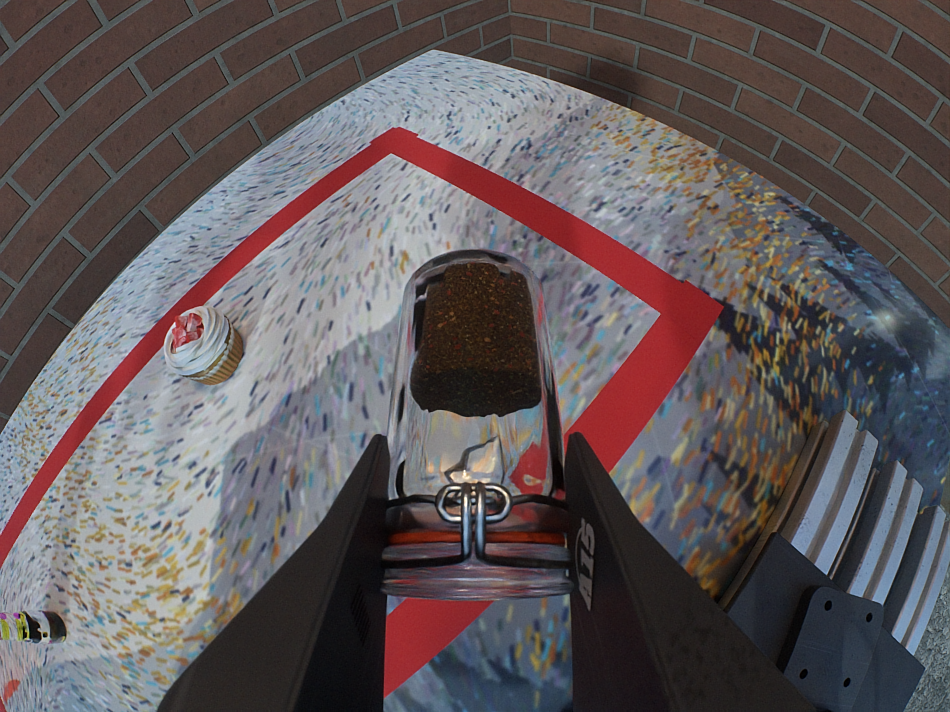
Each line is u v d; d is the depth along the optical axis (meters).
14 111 0.238
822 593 0.133
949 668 0.364
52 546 0.247
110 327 0.362
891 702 0.088
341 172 0.406
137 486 0.269
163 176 0.489
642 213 0.327
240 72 0.478
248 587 0.226
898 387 0.218
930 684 0.376
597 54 0.735
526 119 0.411
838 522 0.159
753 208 0.318
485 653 0.196
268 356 0.308
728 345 0.261
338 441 0.268
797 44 0.406
